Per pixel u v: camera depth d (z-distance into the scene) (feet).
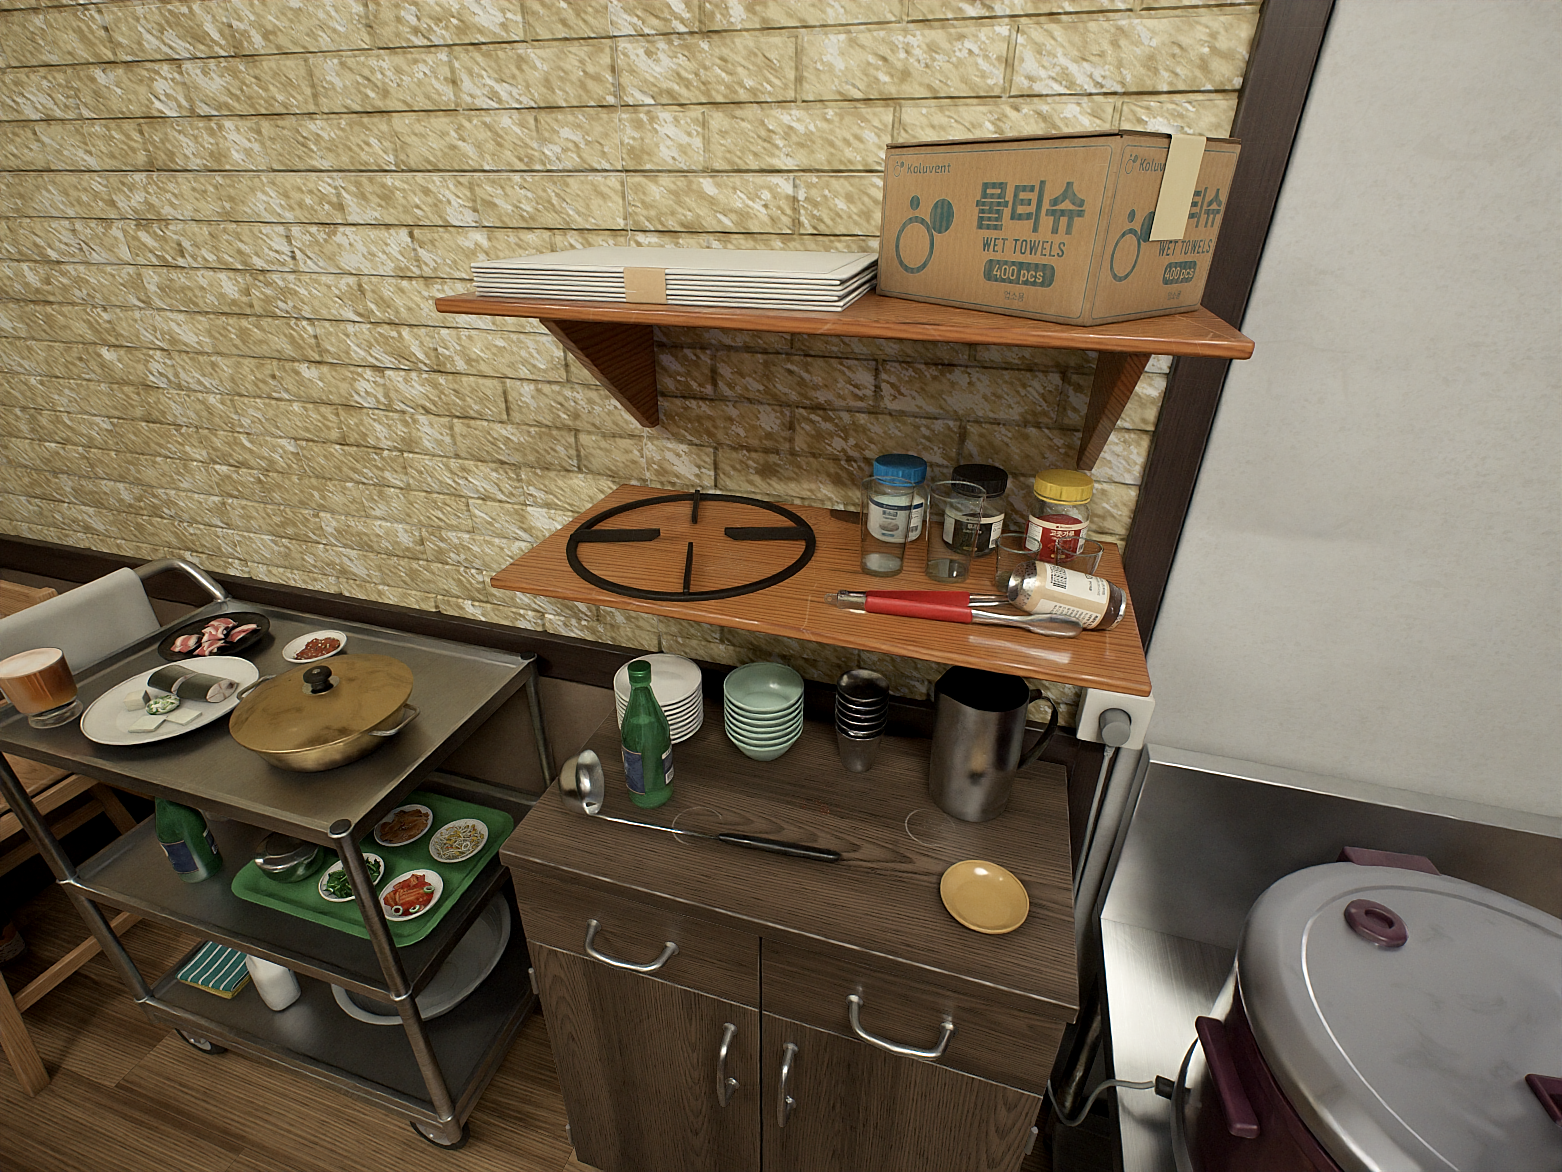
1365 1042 2.130
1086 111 2.487
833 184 2.812
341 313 3.726
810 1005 2.971
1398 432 2.640
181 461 4.587
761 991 3.079
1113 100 2.471
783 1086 3.056
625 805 3.317
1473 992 2.257
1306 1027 2.167
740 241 3.010
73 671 4.080
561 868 3.015
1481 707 2.976
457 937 3.922
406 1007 3.603
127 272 4.020
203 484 4.597
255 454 4.349
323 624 4.612
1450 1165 1.860
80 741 3.675
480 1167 4.502
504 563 4.160
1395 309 2.486
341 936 3.940
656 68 2.810
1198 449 2.784
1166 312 2.061
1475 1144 1.901
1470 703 2.982
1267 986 2.300
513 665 4.270
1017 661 2.300
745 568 2.855
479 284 2.321
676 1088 3.585
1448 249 2.377
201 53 3.326
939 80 2.567
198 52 3.326
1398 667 3.001
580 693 4.446
